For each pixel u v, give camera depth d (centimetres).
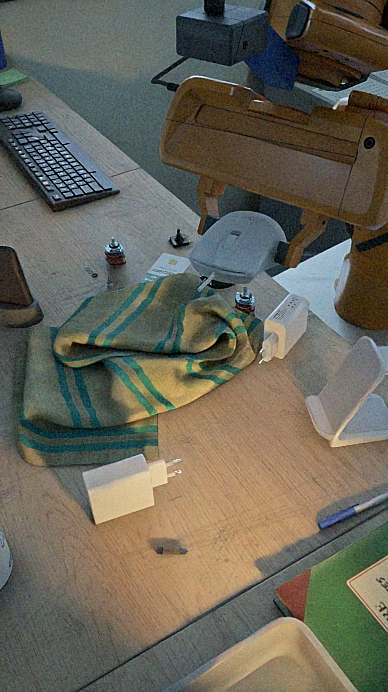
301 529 71.8
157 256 110.8
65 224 119.1
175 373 85.5
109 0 192.8
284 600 63.7
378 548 67.4
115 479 70.1
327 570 65.8
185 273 100.0
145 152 227.7
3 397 88.0
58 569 69.3
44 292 104.5
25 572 69.2
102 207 123.0
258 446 80.4
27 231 117.8
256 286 103.8
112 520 73.5
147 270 107.9
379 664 59.0
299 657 61.4
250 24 40.3
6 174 133.8
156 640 63.5
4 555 65.7
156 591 67.2
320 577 65.3
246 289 95.1
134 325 94.3
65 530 72.8
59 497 76.0
